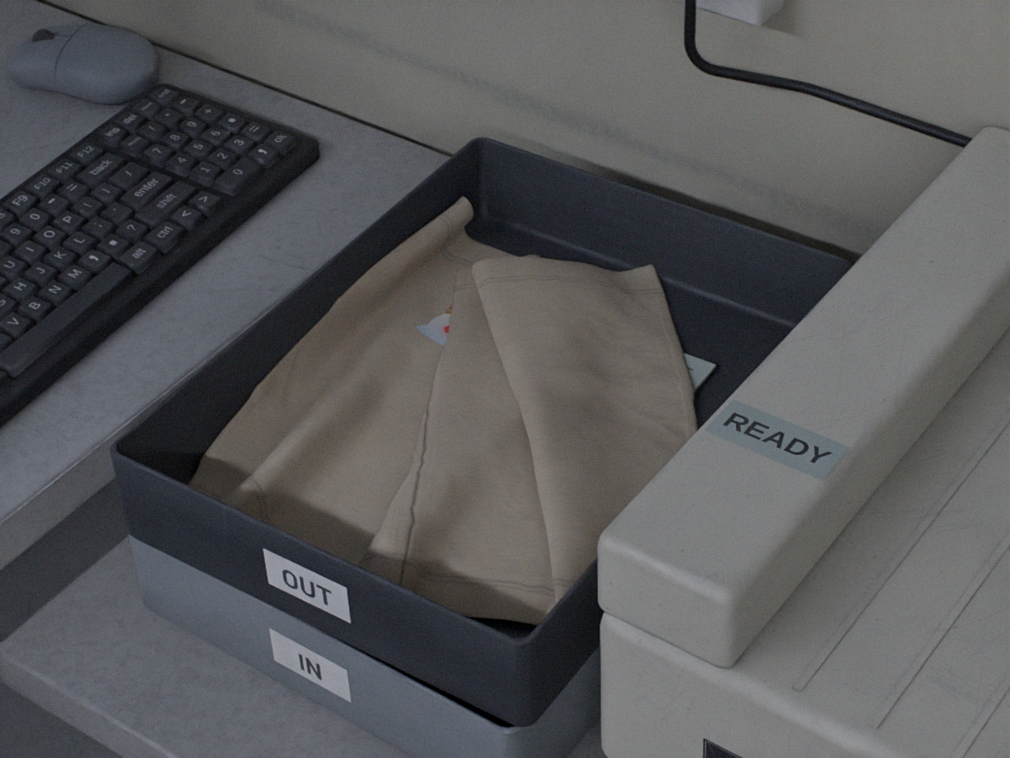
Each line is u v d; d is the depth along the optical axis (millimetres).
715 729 814
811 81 1120
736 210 1209
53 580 1715
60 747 1574
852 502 840
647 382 1086
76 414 1113
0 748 1575
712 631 779
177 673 1029
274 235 1237
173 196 1237
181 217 1221
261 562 959
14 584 1713
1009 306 930
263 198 1256
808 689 784
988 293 903
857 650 799
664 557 780
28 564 1731
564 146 1267
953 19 1042
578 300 1126
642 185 1244
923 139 1096
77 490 1092
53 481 1074
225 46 1415
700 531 790
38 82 1363
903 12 1058
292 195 1270
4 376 1112
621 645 820
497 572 981
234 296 1191
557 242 1197
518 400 1058
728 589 767
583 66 1218
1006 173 972
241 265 1214
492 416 1055
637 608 800
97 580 1083
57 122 1346
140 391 1126
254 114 1345
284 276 1204
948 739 763
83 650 1044
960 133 1079
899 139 1106
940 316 889
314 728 998
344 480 1036
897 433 858
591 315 1121
